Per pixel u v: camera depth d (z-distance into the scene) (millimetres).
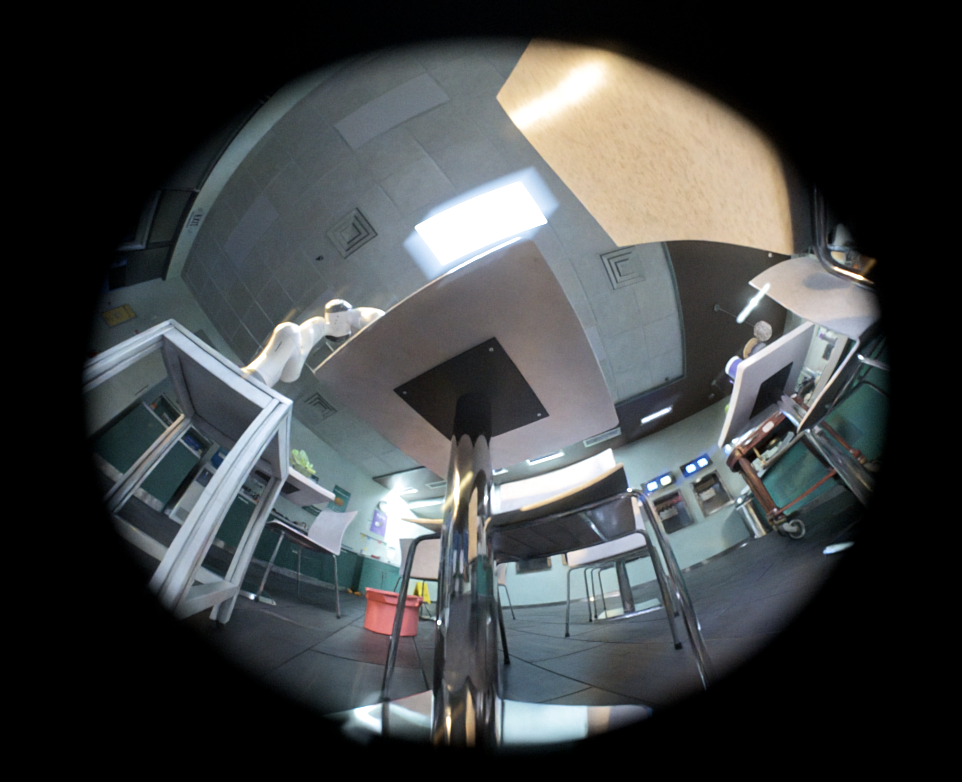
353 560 2747
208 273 1728
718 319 2405
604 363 3053
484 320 445
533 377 529
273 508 2400
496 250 358
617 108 89
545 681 190
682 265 2005
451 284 398
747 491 1799
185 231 1022
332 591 1813
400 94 751
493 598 204
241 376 328
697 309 2361
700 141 66
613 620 664
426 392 545
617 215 294
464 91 801
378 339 464
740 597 266
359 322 923
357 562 3024
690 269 2017
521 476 4635
